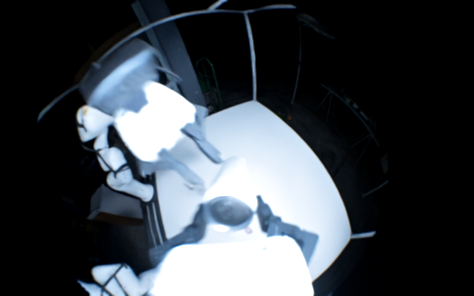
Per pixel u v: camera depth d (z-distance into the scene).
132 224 1.164
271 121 0.730
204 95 2.014
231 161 0.196
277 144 0.622
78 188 2.448
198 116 0.139
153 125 0.110
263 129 0.709
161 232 0.498
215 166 0.658
